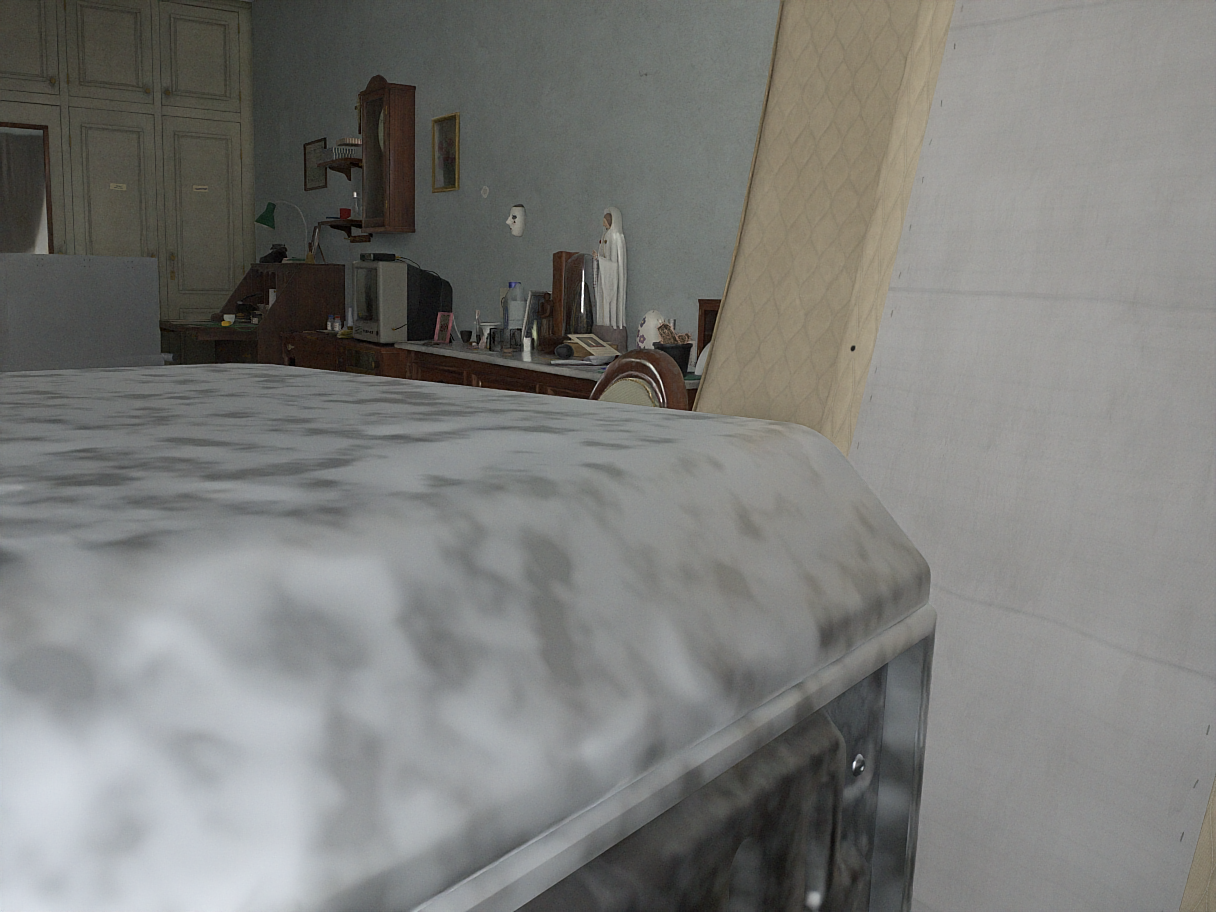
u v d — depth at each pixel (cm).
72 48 632.4
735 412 248.2
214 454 44.5
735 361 252.3
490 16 421.1
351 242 559.6
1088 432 141.0
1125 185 142.0
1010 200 157.9
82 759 23.5
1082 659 135.5
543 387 307.1
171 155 672.8
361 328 452.0
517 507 38.7
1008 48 163.0
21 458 42.4
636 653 37.2
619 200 355.7
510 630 34.2
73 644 25.1
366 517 34.5
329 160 543.5
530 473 42.2
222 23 676.7
